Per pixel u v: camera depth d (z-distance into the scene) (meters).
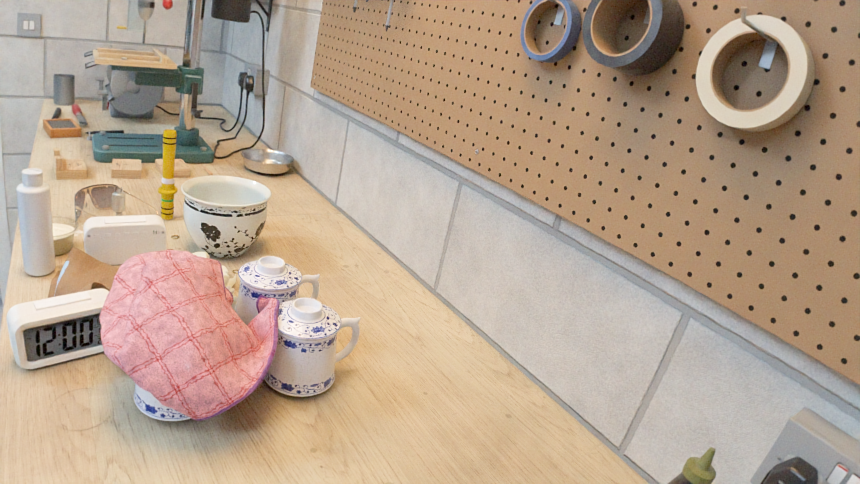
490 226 0.866
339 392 0.688
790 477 0.435
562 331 0.752
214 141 1.672
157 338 0.519
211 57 2.105
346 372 0.730
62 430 0.522
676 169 0.568
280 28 1.600
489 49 0.804
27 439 0.497
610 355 0.685
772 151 0.479
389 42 1.039
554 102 0.706
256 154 1.527
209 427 0.582
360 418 0.651
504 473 0.610
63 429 0.523
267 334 0.630
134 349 0.505
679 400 0.603
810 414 0.468
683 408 0.599
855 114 0.412
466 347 0.852
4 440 0.486
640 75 0.587
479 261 0.894
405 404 0.693
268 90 1.711
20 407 0.532
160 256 0.666
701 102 0.536
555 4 0.686
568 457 0.655
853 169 0.418
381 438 0.626
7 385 0.556
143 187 1.198
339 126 1.294
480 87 0.827
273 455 0.566
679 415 0.604
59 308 0.594
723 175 0.523
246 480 0.526
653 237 0.598
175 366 0.517
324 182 1.382
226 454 0.552
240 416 0.609
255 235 0.959
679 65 0.553
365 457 0.592
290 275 0.744
